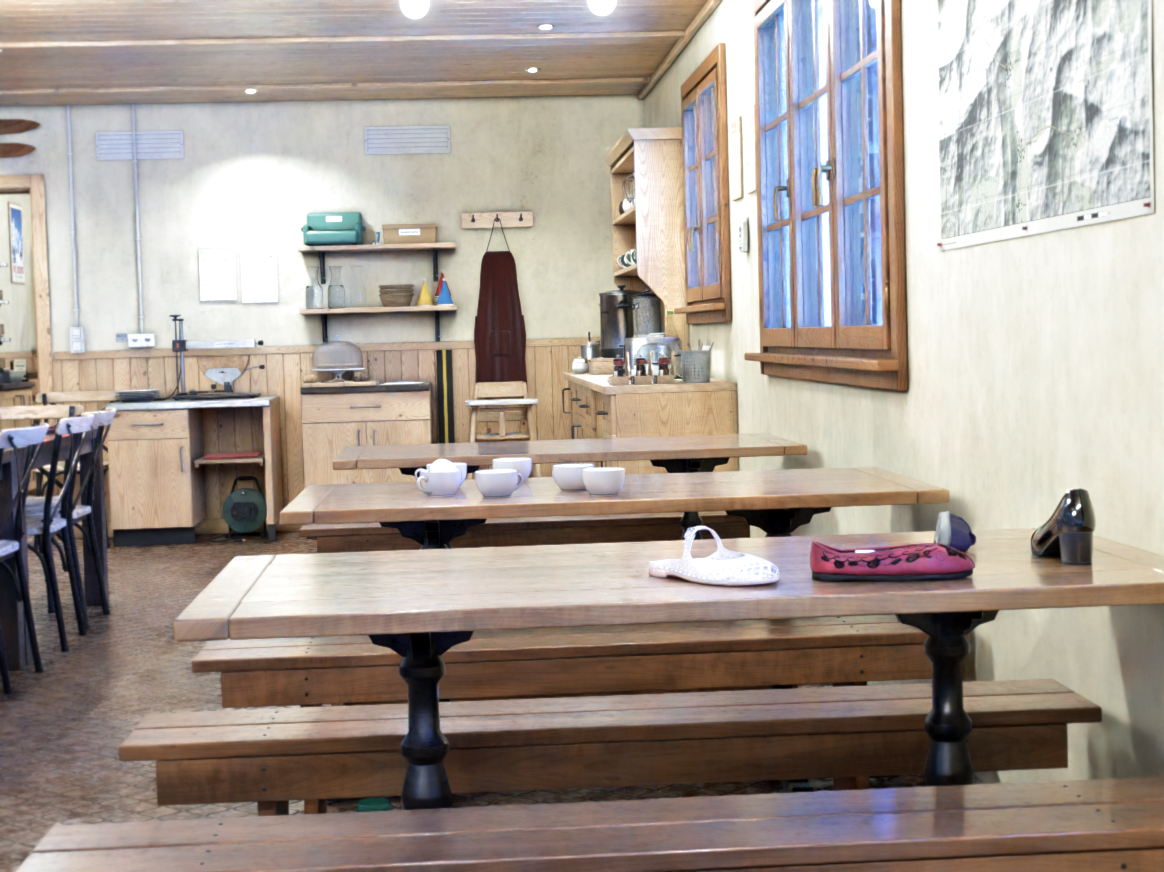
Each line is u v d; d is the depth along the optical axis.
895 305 4.870
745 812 2.642
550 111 11.241
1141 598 2.694
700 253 8.640
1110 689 3.422
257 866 2.437
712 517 6.901
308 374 10.726
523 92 11.039
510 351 11.237
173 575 9.269
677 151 9.386
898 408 5.003
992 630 4.176
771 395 7.024
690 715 3.318
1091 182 3.429
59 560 10.059
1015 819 2.565
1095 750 3.514
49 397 11.047
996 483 4.109
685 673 4.126
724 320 7.978
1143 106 3.161
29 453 6.560
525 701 3.486
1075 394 3.565
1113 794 2.686
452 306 10.963
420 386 10.717
